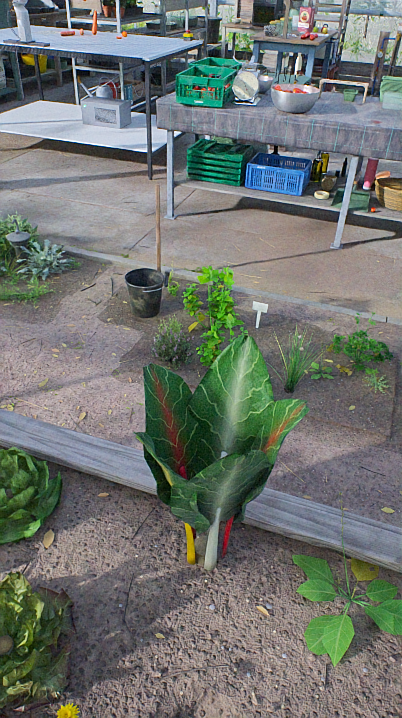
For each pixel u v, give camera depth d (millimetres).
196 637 783
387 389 2293
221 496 685
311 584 840
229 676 740
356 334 2429
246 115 3167
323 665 762
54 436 1032
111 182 4325
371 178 3608
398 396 2283
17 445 1014
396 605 832
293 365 2218
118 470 970
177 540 918
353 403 2211
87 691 721
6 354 2407
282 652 770
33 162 4653
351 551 862
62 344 2482
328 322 2743
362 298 2963
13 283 2895
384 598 840
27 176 4353
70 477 1019
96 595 829
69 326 2602
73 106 5456
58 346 2472
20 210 3770
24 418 1068
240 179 3636
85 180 4336
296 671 751
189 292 2489
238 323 2139
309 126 3085
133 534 921
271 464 680
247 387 759
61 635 779
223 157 3547
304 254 3385
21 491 910
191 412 787
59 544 901
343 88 8136
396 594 852
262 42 5670
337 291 3014
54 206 3858
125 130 4782
